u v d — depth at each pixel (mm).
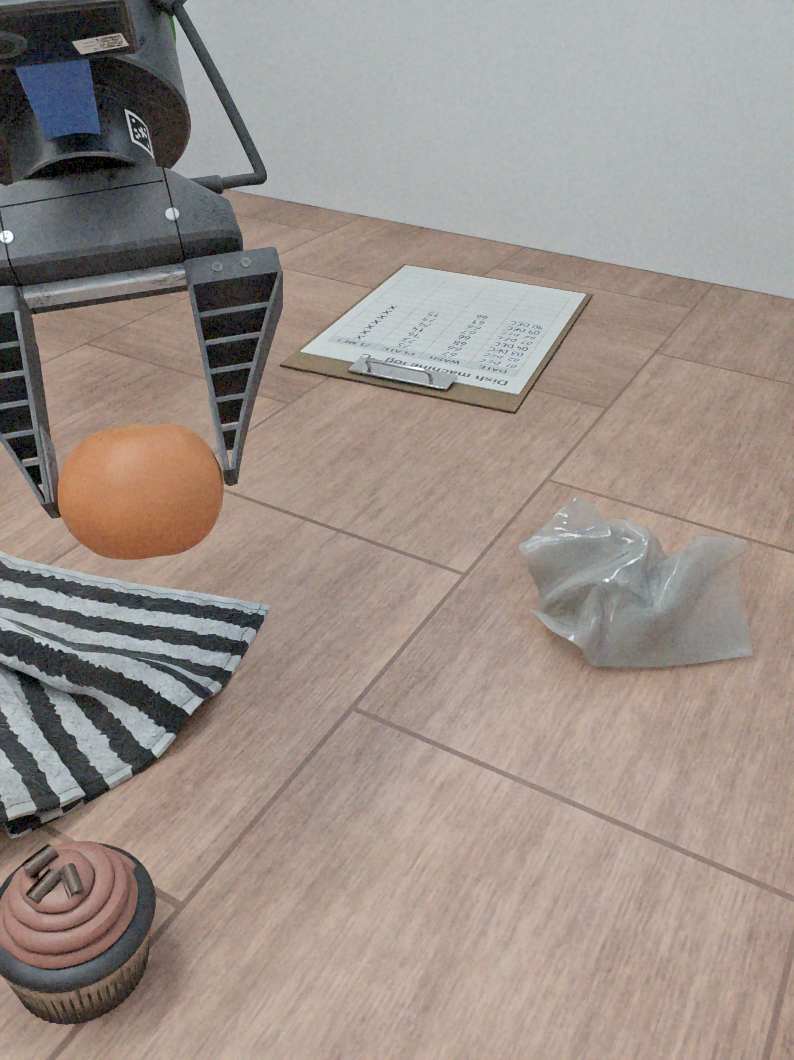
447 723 514
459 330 960
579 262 1161
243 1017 378
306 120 1272
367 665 551
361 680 540
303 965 397
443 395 838
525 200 1175
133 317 976
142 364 882
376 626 580
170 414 801
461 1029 376
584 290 1080
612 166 1104
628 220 1125
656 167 1080
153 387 843
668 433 799
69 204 389
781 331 995
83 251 385
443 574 626
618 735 510
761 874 440
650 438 790
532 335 954
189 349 913
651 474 741
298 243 1191
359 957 400
